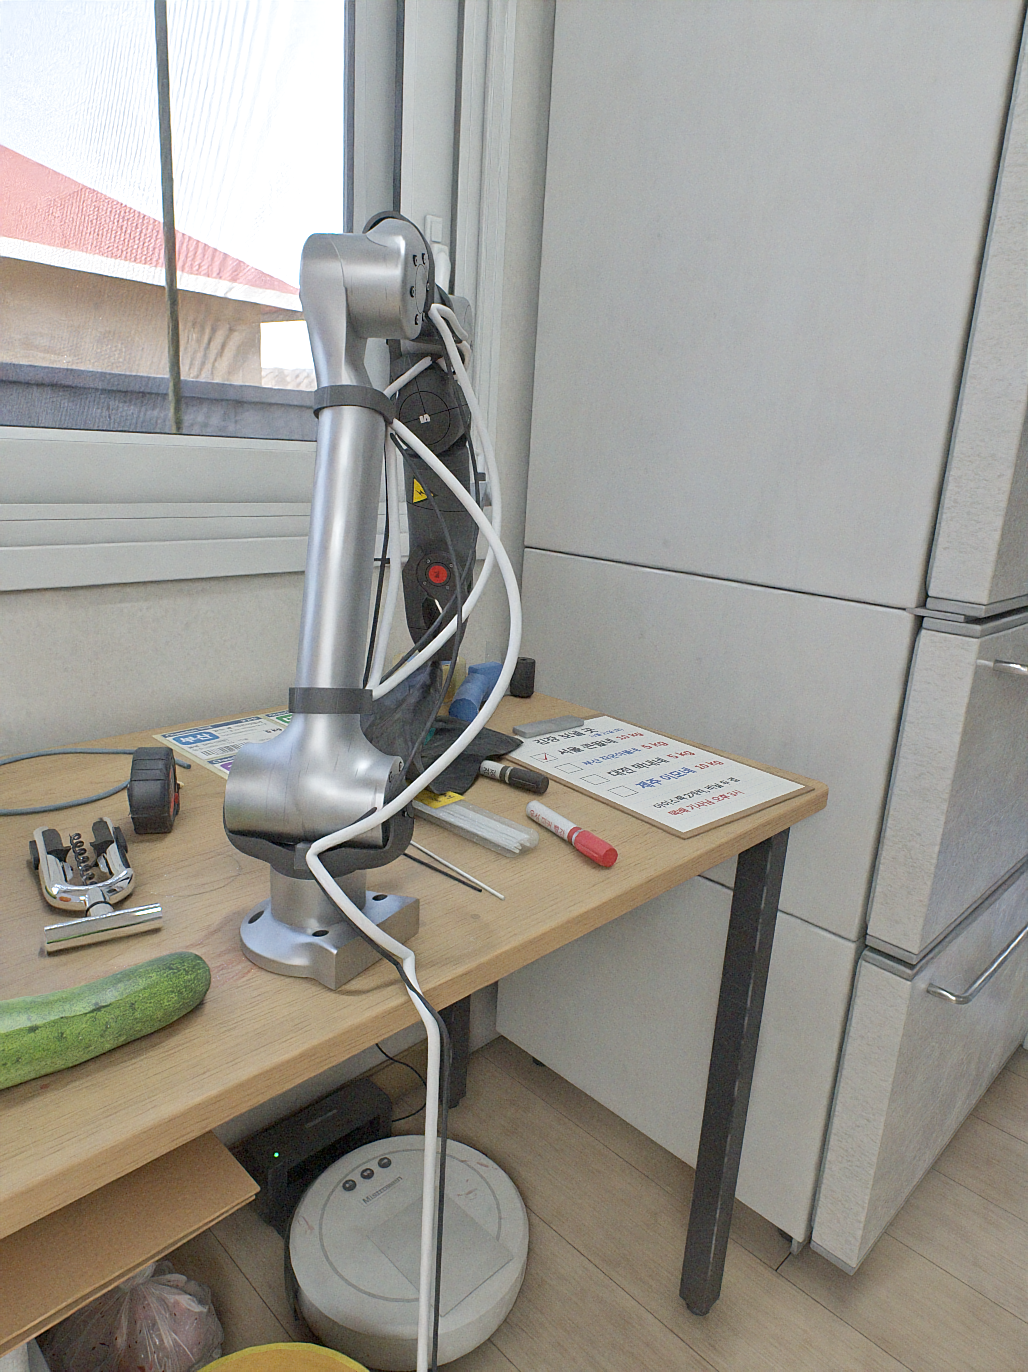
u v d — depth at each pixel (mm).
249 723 1065
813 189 990
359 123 1206
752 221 1045
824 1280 1216
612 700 1305
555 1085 1560
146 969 507
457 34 1174
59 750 935
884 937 1060
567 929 673
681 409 1151
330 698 578
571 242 1235
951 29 871
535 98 1248
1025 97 837
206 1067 491
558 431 1302
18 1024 454
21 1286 586
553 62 1212
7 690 932
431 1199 581
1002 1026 1493
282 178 1247
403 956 576
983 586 926
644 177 1139
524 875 732
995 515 908
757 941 1000
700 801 902
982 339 893
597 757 1014
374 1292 1068
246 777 574
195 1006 542
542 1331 1123
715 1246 1116
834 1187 1160
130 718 1033
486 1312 1066
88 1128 443
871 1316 1168
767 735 1132
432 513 863
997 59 848
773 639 1106
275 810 570
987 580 923
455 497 862
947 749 976
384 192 1250
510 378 1332
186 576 1032
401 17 1110
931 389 934
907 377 949
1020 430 882
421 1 1109
